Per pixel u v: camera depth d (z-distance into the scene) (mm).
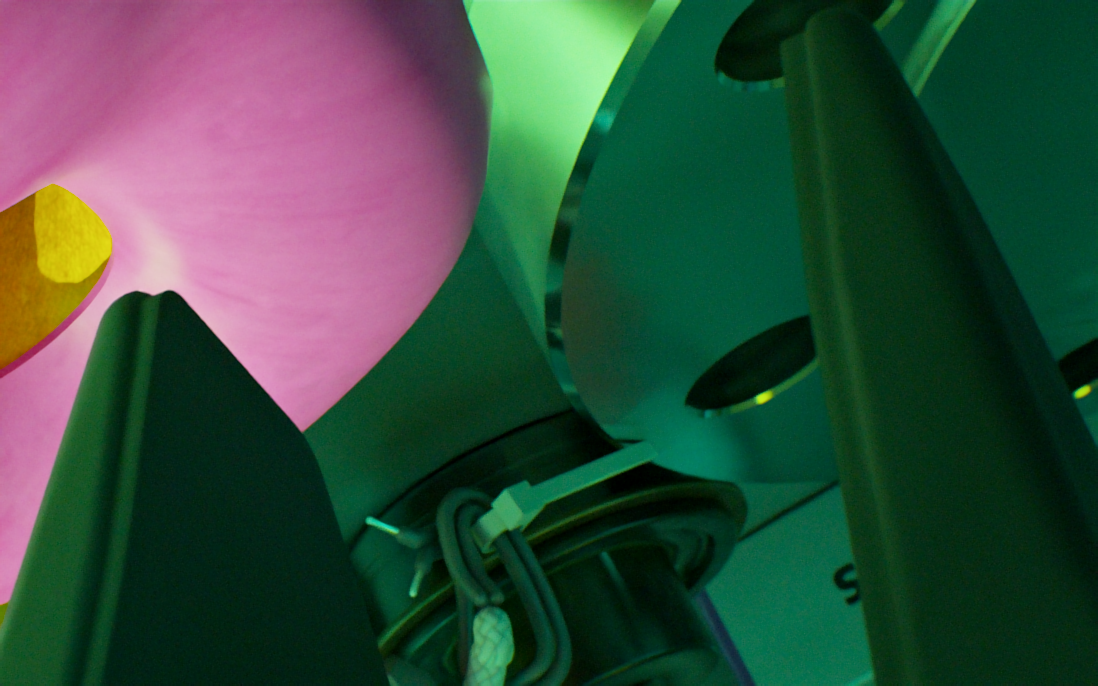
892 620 74
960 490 75
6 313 210
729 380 303
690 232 254
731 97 234
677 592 345
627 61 222
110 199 187
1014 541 73
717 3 218
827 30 91
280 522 107
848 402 81
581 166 235
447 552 281
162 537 98
